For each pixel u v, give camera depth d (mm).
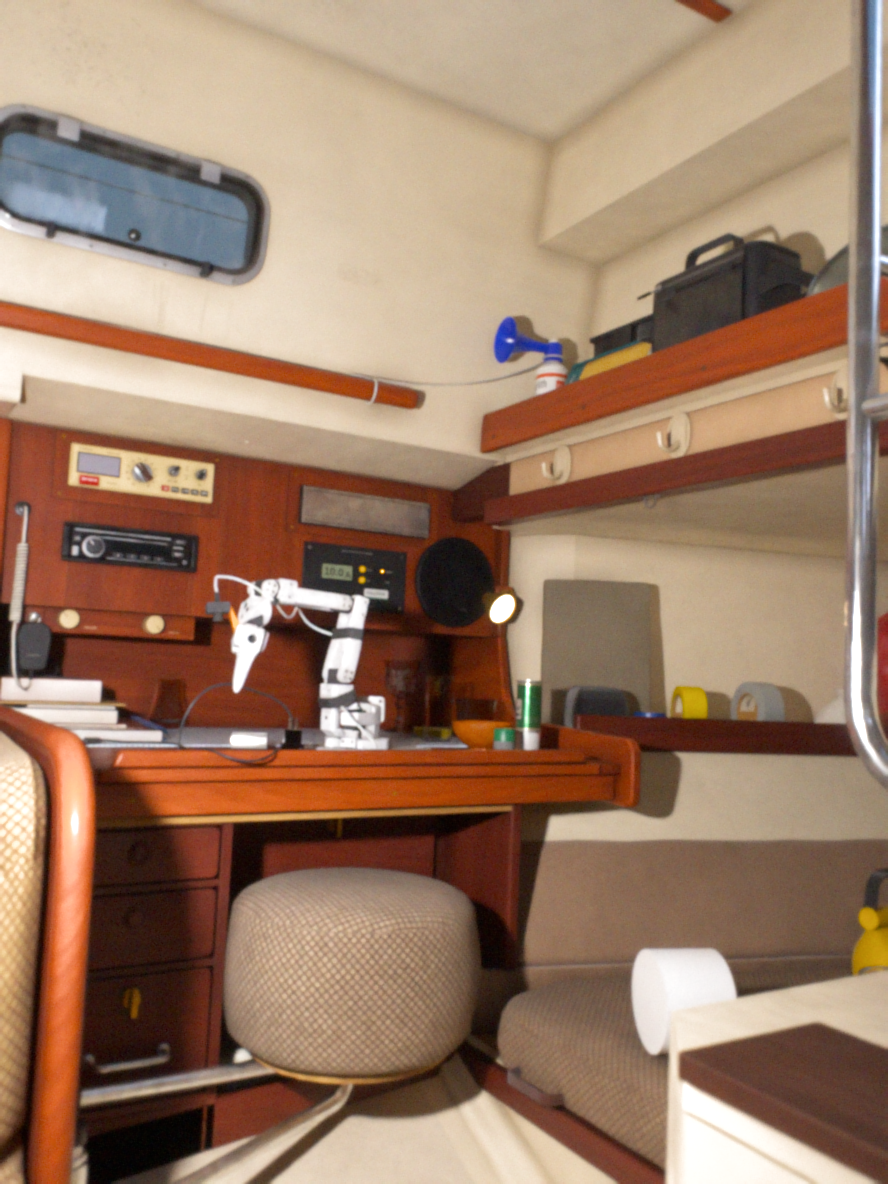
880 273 1076
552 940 1707
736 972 1770
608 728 1949
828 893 1899
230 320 1733
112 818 1324
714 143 1609
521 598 2258
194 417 1781
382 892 1411
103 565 1825
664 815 1907
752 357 1412
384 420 1911
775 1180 590
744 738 2029
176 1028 1365
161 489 1869
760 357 1399
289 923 1324
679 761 1981
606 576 2235
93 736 1693
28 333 1575
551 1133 1377
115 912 1331
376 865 1741
